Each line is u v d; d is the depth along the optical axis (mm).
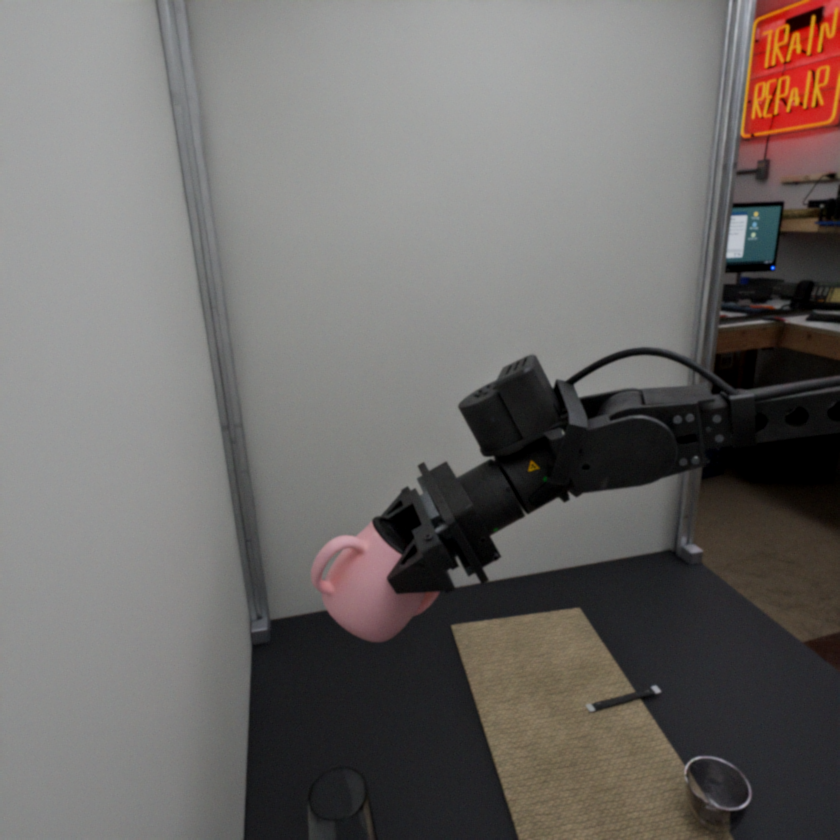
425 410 996
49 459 261
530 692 859
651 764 740
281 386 928
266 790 732
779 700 833
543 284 978
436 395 992
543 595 1080
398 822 687
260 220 852
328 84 821
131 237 461
